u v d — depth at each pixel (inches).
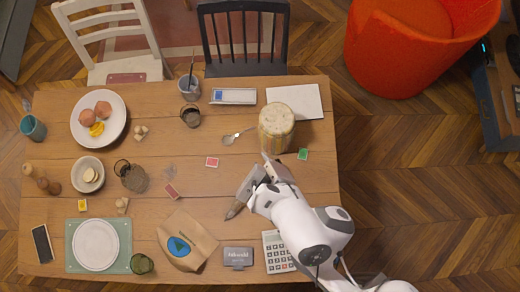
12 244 85.13
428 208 88.95
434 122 95.16
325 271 36.23
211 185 60.28
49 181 56.23
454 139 93.92
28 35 102.48
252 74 78.50
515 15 80.27
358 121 95.01
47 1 106.00
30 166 55.58
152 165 61.09
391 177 91.09
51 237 57.68
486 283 83.45
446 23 81.86
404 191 90.13
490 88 84.57
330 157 61.67
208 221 58.71
